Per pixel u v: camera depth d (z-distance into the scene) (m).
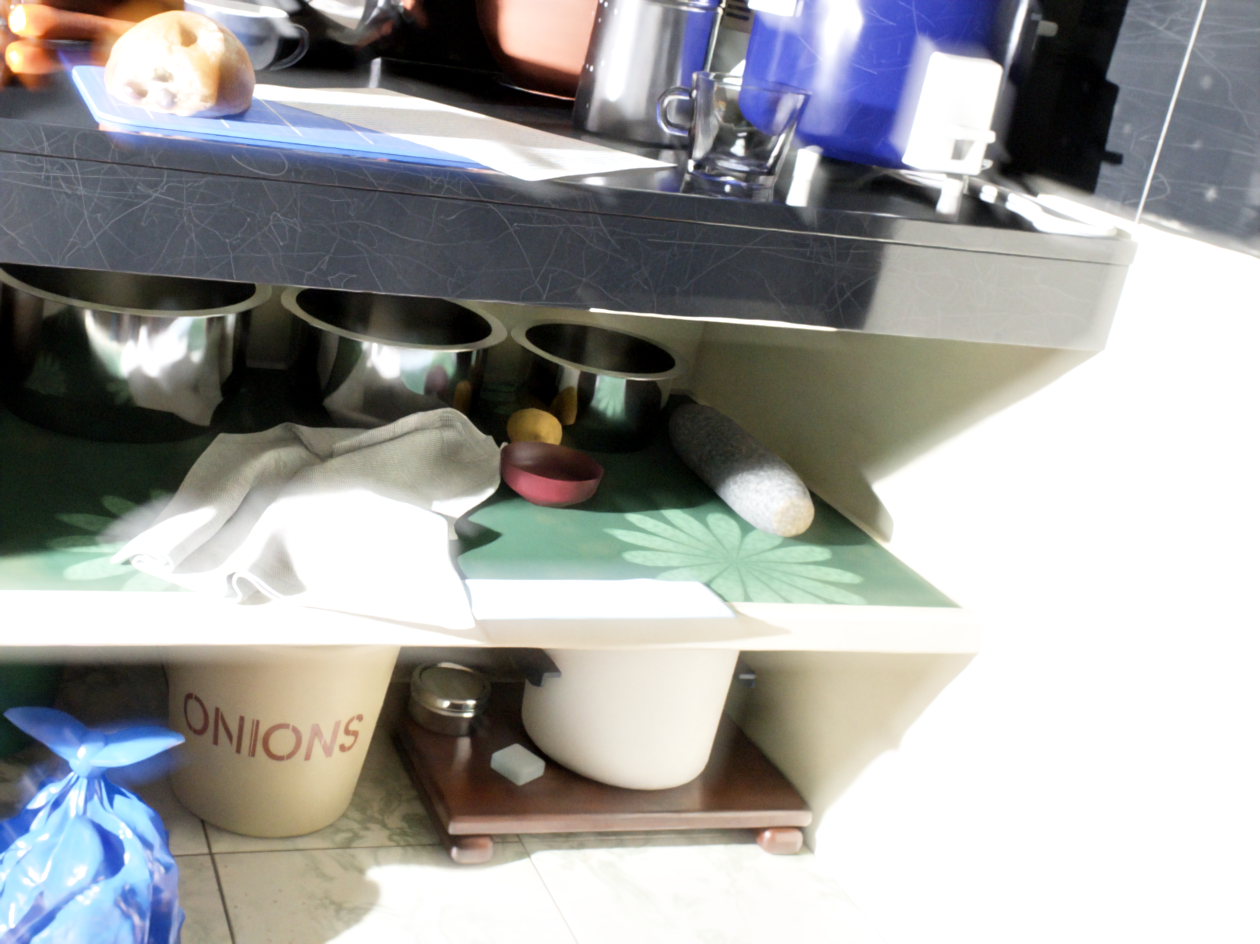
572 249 1.062
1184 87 1.162
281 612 1.125
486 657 1.809
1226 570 1.100
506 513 1.362
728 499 1.439
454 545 1.276
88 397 1.340
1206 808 1.104
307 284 1.014
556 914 1.373
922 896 1.381
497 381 1.736
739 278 1.106
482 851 1.411
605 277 1.076
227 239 0.990
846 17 1.177
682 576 1.293
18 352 1.357
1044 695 1.255
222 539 1.206
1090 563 1.218
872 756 1.458
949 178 1.271
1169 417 1.155
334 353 1.445
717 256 1.096
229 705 1.356
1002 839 1.291
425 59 1.613
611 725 1.468
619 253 1.073
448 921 1.339
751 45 1.270
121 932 1.169
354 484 1.302
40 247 0.957
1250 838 1.070
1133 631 1.174
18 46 1.235
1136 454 1.182
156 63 1.010
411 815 1.479
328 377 1.453
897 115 1.177
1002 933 1.285
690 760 1.500
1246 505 1.088
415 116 1.198
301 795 1.393
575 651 1.471
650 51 1.265
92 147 0.946
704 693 1.472
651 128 1.281
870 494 1.486
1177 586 1.139
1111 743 1.188
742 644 1.254
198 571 1.146
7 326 1.365
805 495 1.384
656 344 1.647
